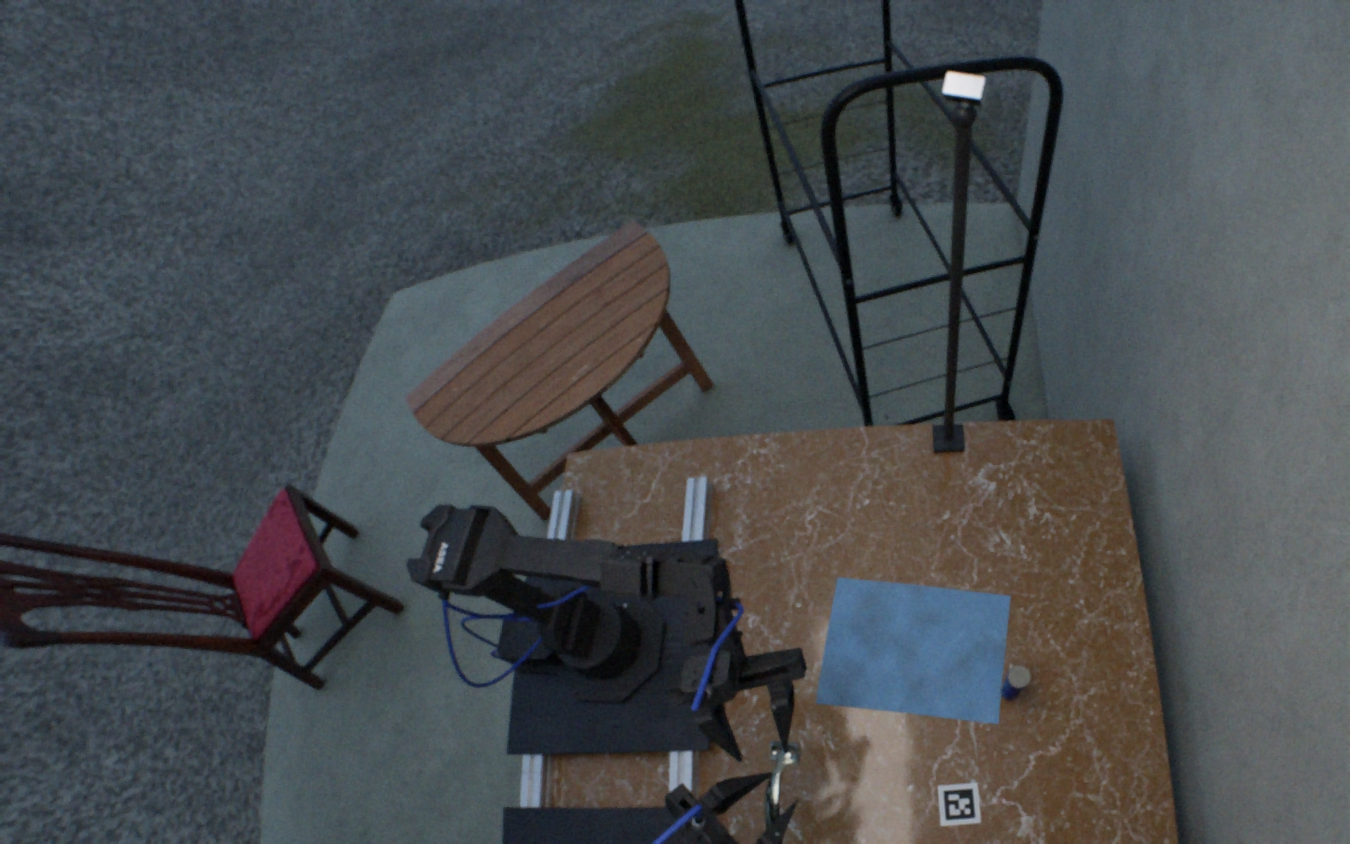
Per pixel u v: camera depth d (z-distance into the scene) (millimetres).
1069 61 1442
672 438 2151
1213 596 987
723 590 667
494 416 1333
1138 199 1142
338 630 1795
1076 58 1375
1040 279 2148
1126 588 1128
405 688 1897
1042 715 1065
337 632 1794
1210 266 888
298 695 1881
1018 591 1125
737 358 2247
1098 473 1192
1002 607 1116
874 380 2216
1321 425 666
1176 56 832
